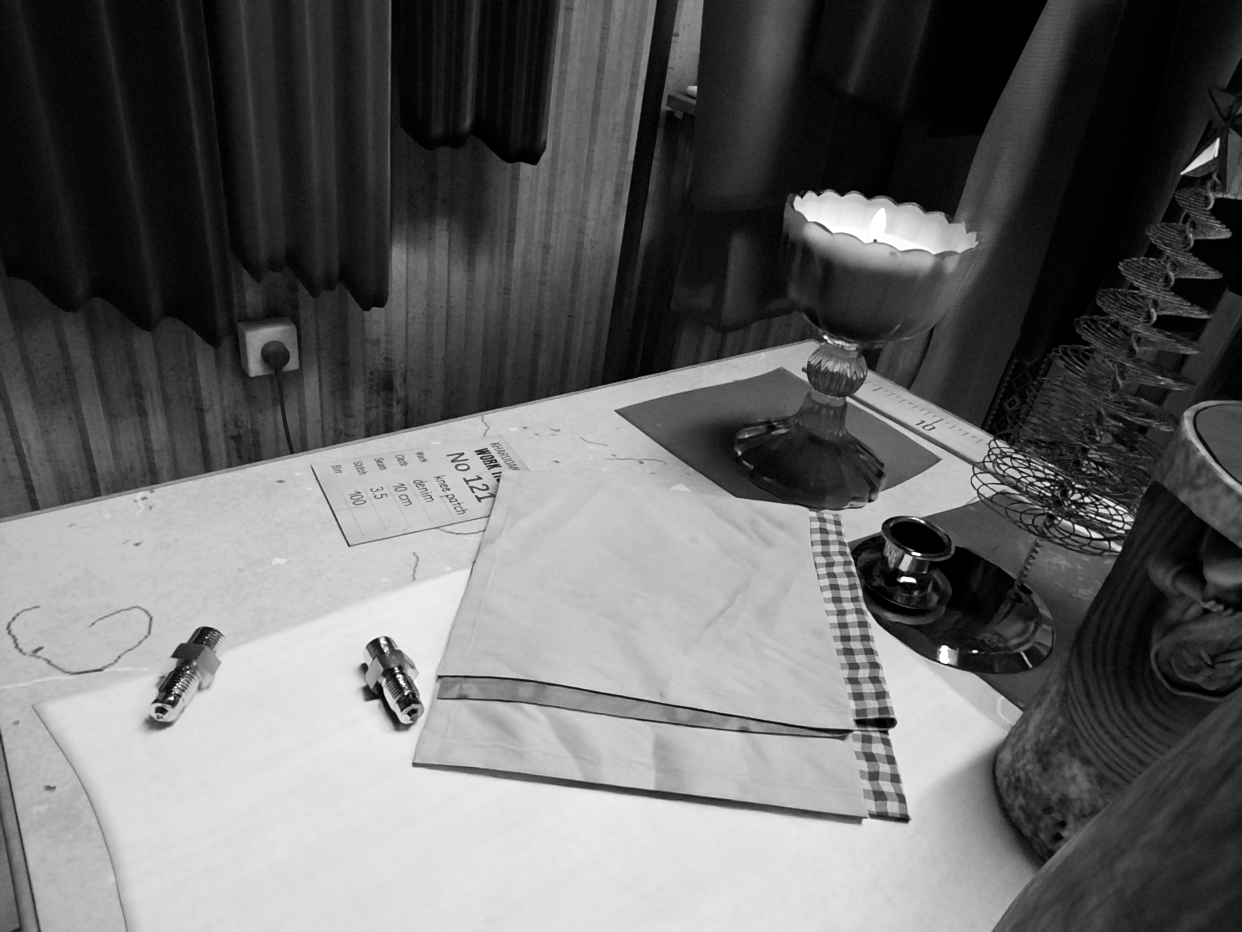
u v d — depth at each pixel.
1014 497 0.504
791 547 0.411
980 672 0.369
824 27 0.686
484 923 0.248
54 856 0.248
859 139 0.912
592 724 0.309
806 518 0.423
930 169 0.961
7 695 0.291
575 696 0.316
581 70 1.376
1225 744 0.100
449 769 0.290
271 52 0.988
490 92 1.174
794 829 0.289
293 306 1.274
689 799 0.293
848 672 0.349
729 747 0.309
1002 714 0.351
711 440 0.510
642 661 0.334
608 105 1.429
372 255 1.178
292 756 0.286
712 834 0.283
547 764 0.292
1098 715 0.288
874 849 0.288
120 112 0.915
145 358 1.175
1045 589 0.429
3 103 0.850
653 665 0.333
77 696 0.294
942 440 0.546
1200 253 0.650
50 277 0.948
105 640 0.317
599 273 1.618
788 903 0.267
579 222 1.527
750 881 0.271
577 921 0.252
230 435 1.321
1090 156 0.522
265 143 1.029
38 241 0.925
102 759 0.275
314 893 0.248
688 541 0.406
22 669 0.301
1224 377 2.278
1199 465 0.233
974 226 0.614
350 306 1.324
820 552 0.417
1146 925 0.102
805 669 0.342
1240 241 0.650
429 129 1.124
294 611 0.343
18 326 1.070
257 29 0.964
